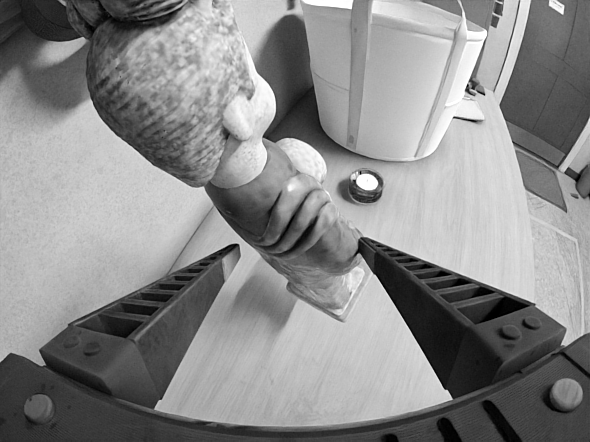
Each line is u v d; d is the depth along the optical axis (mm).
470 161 475
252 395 278
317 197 86
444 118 385
